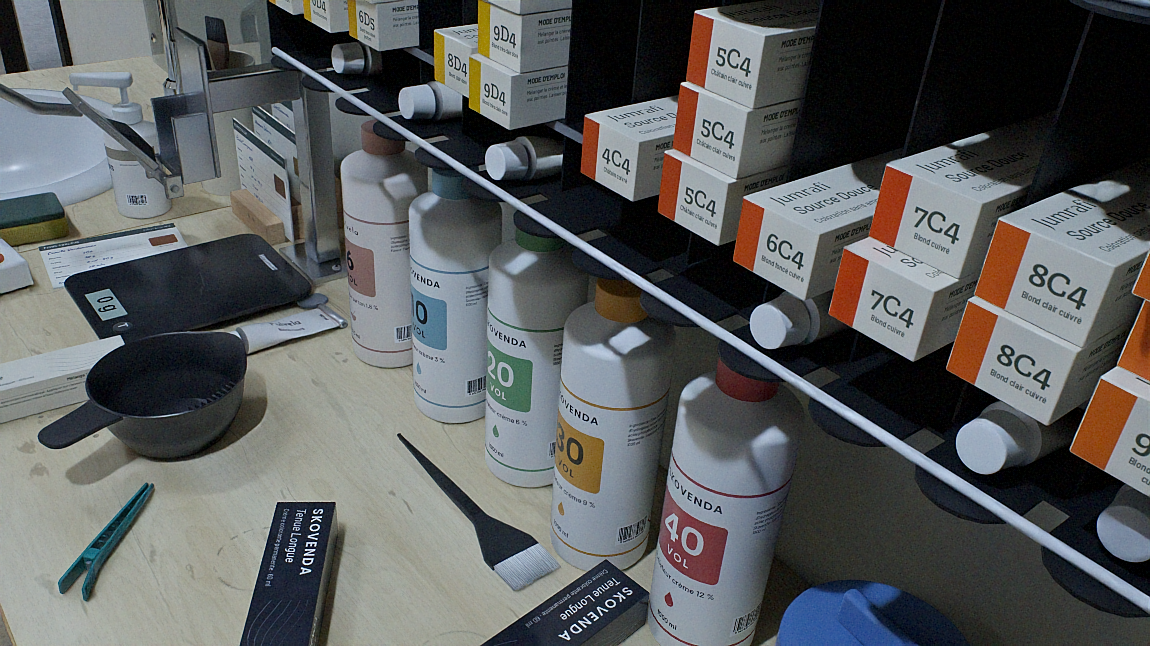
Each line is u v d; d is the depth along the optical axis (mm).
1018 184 381
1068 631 586
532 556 754
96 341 909
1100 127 383
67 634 670
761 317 459
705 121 454
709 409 591
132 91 1562
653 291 505
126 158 1149
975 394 431
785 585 752
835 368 461
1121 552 355
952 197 372
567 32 568
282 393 916
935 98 405
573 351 659
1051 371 351
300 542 711
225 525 767
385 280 906
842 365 464
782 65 433
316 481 817
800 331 457
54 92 1483
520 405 779
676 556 643
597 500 708
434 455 855
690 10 531
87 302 993
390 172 859
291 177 1162
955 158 400
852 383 451
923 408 438
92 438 844
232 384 821
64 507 772
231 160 1237
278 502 744
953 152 406
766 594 743
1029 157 407
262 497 796
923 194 381
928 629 586
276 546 706
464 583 733
